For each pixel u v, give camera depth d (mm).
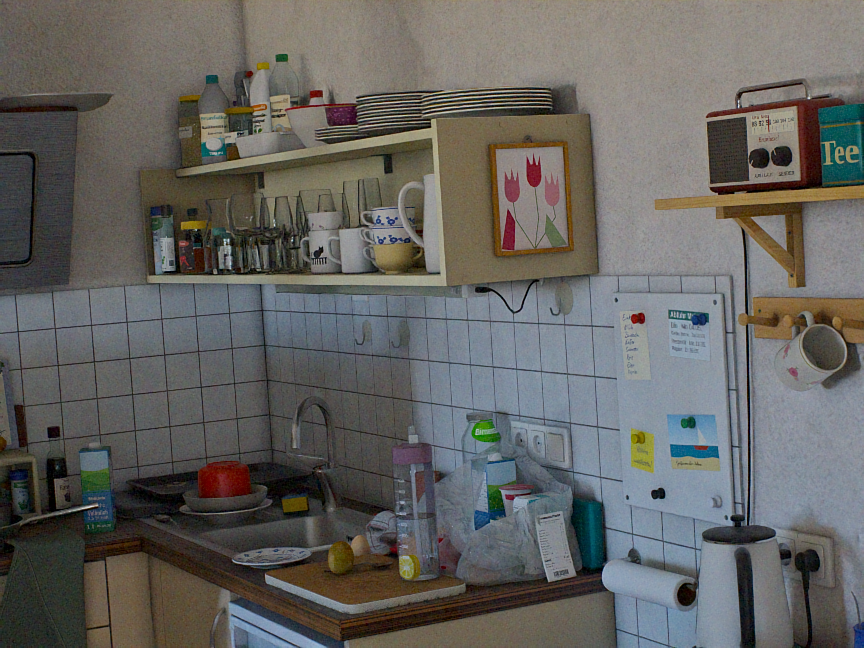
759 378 2892
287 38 4523
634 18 3123
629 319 3188
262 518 4167
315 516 4149
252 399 4818
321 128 3821
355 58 4169
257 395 4825
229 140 4349
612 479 3309
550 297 3450
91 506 4068
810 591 2822
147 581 4073
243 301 4797
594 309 3310
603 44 3219
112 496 4148
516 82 3510
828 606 2785
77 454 4583
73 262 4572
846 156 2399
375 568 3398
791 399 2823
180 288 4708
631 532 3263
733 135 2663
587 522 3335
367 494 4306
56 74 4536
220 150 4503
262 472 4764
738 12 2858
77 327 4574
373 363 4210
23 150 4210
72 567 3935
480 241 3172
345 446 4400
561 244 3249
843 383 2707
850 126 2388
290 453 4170
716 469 2990
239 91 4570
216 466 4152
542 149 3223
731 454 2961
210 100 4495
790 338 2787
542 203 3226
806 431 2796
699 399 3018
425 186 3259
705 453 3015
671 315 3069
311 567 3448
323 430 4516
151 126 4665
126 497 4485
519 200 3202
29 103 4139
